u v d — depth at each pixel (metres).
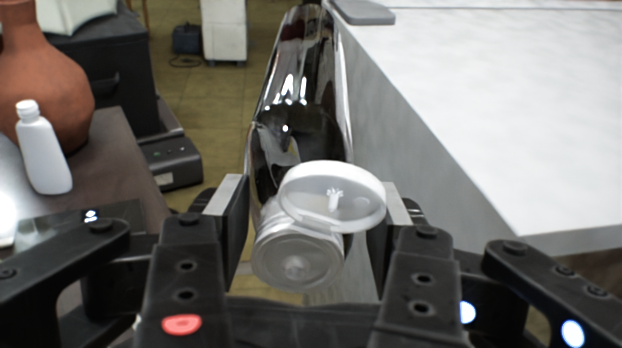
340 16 0.522
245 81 2.404
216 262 0.079
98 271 0.098
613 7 0.637
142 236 0.109
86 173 0.682
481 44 0.469
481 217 0.263
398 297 0.071
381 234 0.122
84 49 1.445
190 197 1.600
